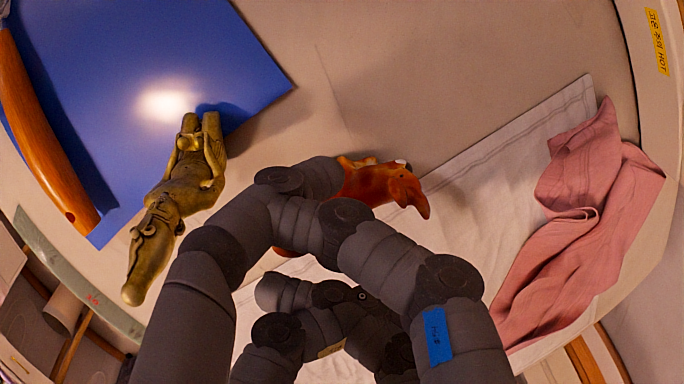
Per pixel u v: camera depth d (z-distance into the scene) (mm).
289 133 156
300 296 109
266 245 88
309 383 283
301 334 94
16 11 86
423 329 64
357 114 154
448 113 157
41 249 180
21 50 102
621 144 164
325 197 113
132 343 1434
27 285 1074
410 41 138
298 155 162
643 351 397
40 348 945
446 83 149
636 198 200
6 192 150
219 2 118
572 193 174
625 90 153
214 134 133
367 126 158
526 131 164
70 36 110
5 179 144
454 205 185
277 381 81
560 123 162
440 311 64
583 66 145
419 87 149
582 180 173
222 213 84
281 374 83
